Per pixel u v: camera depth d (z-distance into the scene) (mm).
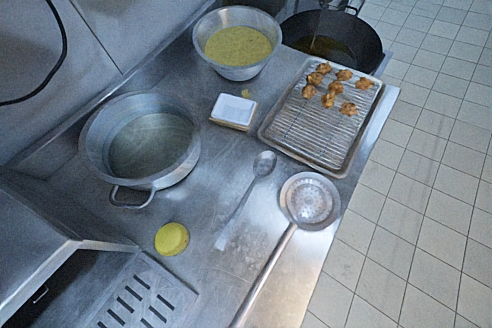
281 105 692
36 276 315
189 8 780
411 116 1722
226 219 551
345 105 644
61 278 505
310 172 552
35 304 488
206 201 571
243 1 1026
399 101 1785
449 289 1247
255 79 757
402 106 1763
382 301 1216
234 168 611
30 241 329
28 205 361
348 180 595
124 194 582
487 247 1336
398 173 1522
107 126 602
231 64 702
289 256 515
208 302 479
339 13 1231
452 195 1460
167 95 598
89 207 569
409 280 1258
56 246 325
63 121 606
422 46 2036
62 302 487
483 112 1727
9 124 523
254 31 766
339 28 1257
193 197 576
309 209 551
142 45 689
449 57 1970
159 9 686
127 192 584
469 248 1332
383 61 1266
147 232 540
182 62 791
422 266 1288
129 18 623
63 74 556
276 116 659
